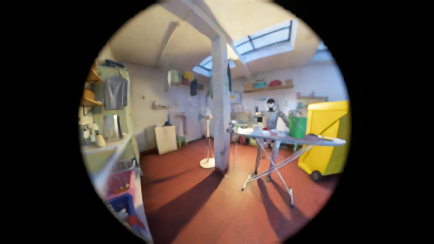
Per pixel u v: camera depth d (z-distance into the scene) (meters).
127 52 0.897
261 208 0.572
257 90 2.363
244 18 0.645
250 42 1.341
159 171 1.207
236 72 2.448
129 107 1.162
